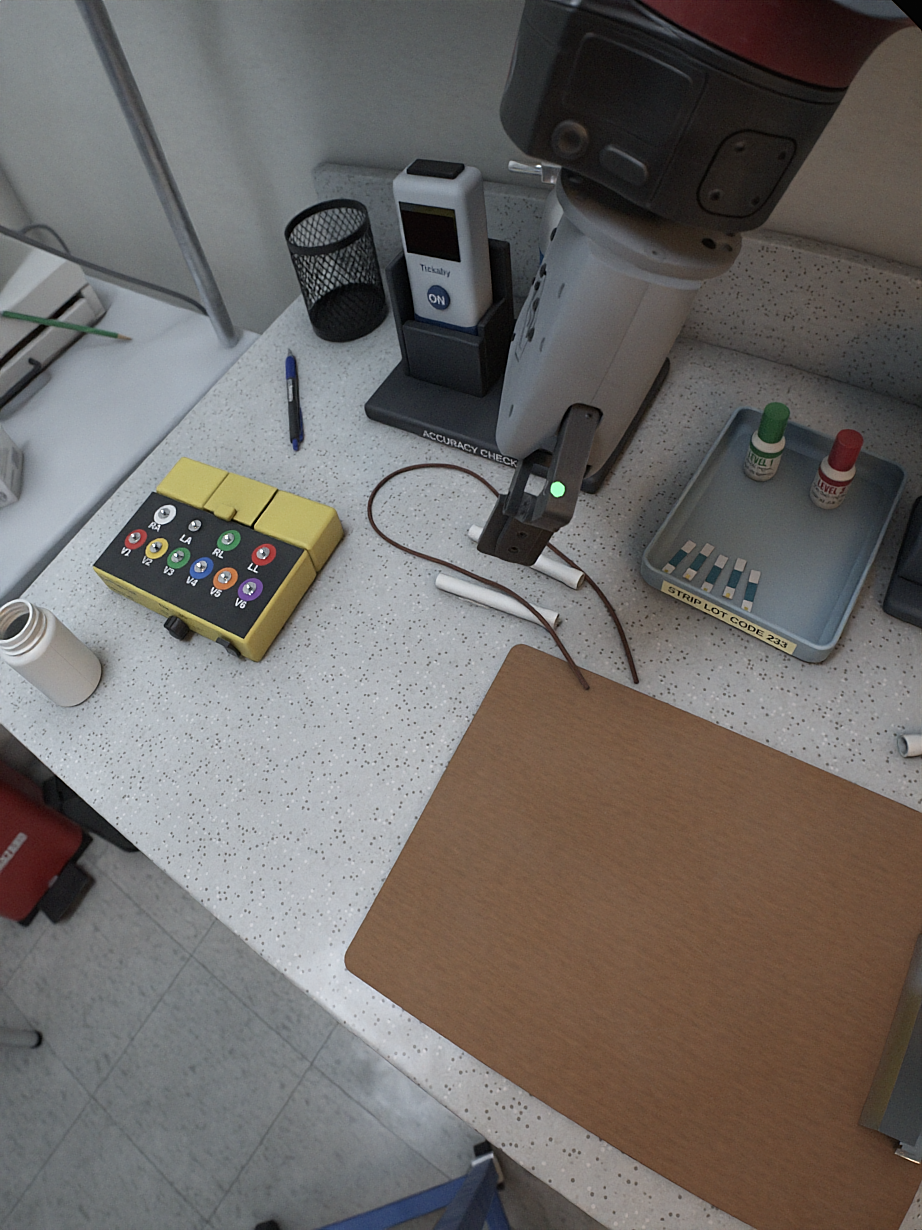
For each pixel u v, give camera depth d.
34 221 1.136
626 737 0.422
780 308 0.511
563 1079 0.339
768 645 0.432
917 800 0.363
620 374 0.261
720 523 0.480
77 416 0.807
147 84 0.747
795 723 0.403
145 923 1.366
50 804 1.207
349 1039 1.176
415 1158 1.059
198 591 0.525
